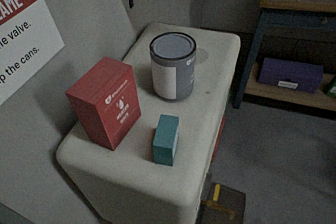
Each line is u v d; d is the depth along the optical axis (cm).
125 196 57.4
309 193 146.1
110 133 49.8
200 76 68.4
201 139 55.3
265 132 173.8
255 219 138.0
